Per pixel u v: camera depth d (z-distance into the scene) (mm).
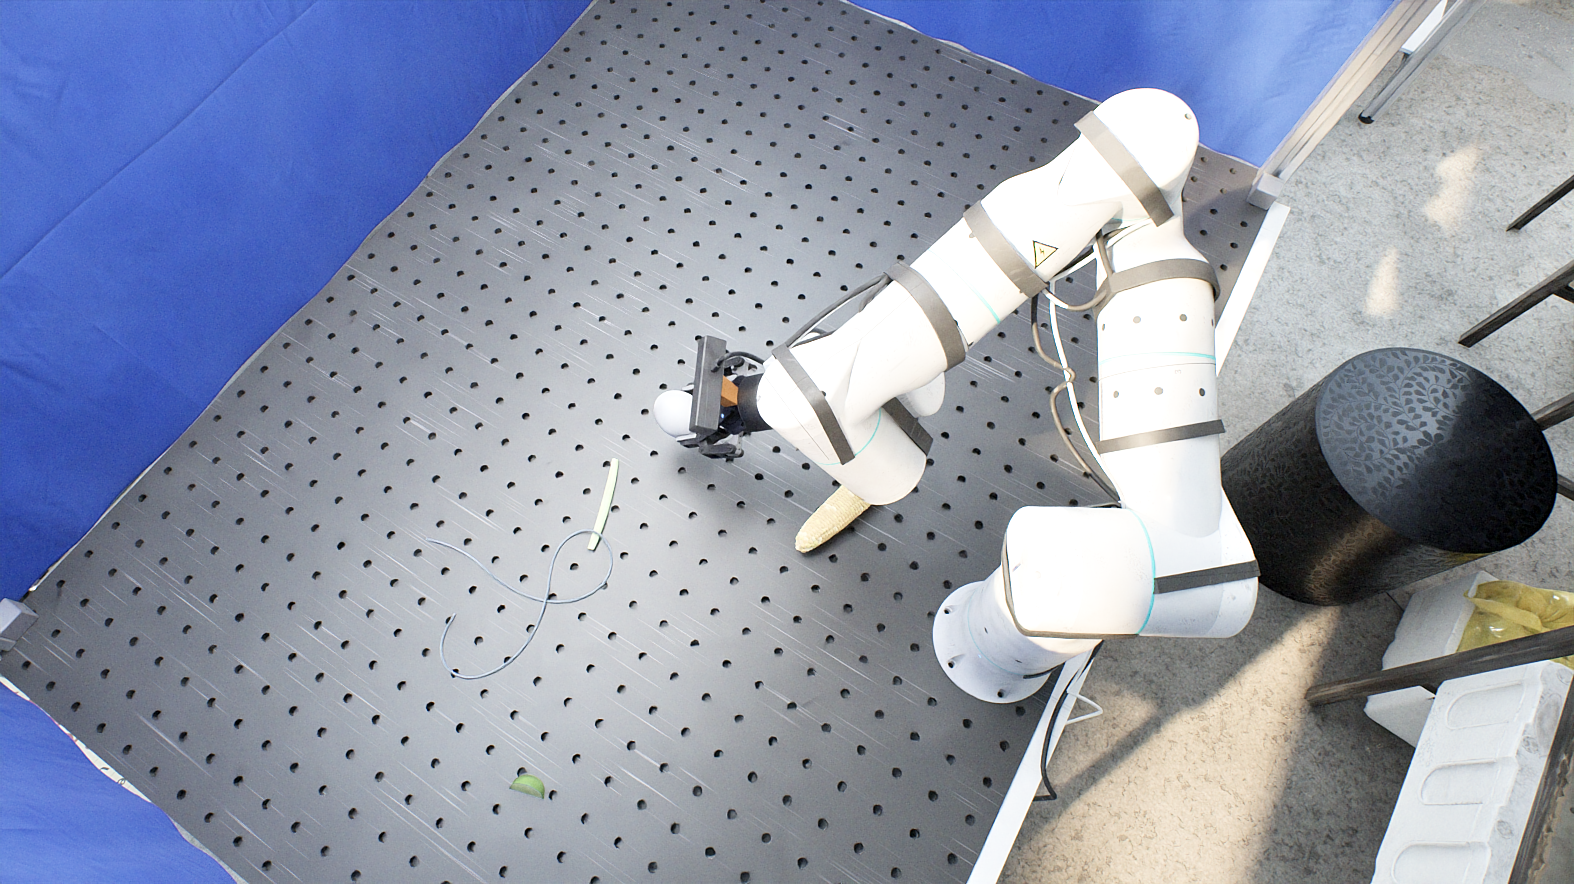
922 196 1503
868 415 893
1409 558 1740
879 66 1635
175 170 1120
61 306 1076
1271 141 1463
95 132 1012
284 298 1393
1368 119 2689
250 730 1153
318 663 1188
